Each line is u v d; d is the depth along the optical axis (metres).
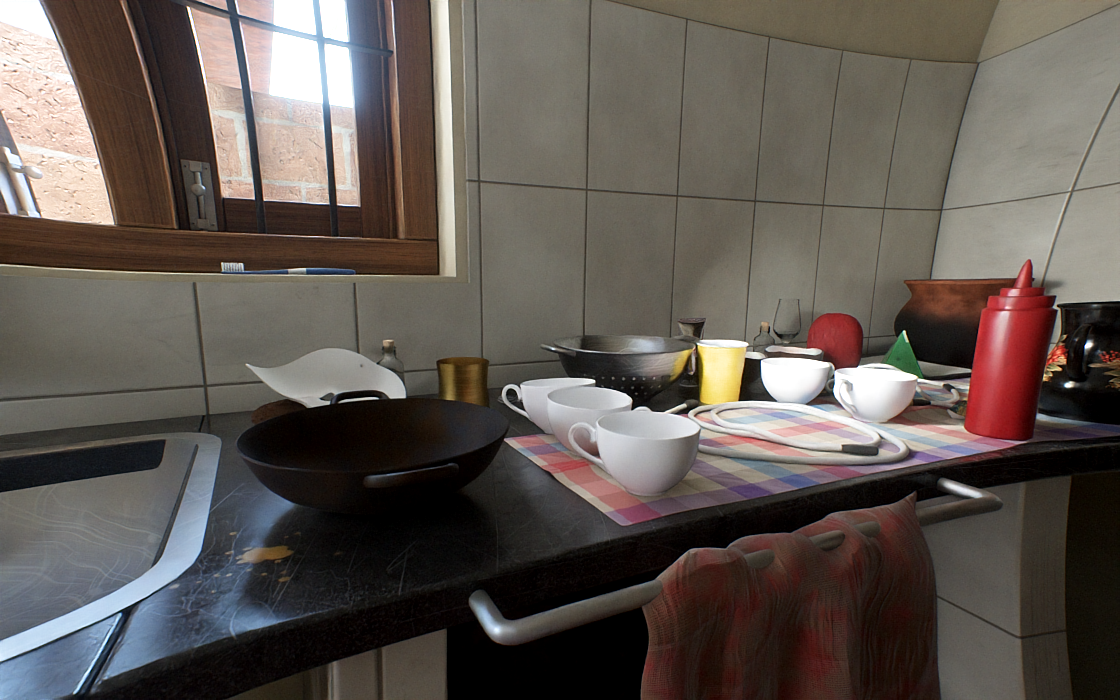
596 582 0.447
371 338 0.899
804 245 1.285
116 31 0.809
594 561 0.443
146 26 0.867
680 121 1.091
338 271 0.919
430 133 0.989
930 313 1.276
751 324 1.252
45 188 1.770
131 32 0.815
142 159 0.829
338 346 0.879
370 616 0.370
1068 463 0.719
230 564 0.416
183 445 0.705
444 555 0.426
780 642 0.462
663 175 1.093
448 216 0.965
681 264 1.144
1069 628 1.376
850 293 1.376
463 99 0.916
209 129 0.913
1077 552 1.340
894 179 1.378
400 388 0.794
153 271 0.851
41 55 1.748
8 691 0.326
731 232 1.188
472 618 0.403
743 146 1.167
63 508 0.680
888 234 1.401
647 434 0.586
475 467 0.474
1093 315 0.817
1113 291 1.253
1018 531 0.786
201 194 0.891
